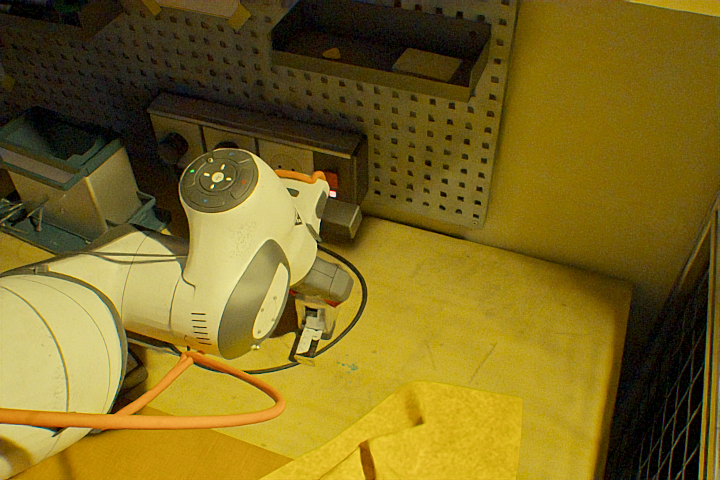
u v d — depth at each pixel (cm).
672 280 98.0
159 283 59.9
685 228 91.2
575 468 80.5
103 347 40.4
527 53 82.7
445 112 89.5
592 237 98.0
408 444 79.9
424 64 80.2
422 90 78.0
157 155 108.5
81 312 40.0
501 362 91.1
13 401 33.7
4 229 108.3
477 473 79.6
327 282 78.0
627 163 87.8
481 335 94.2
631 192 90.6
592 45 79.0
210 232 58.2
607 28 77.1
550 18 78.7
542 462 81.1
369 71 78.9
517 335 94.1
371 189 103.7
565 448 82.3
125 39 101.2
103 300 43.7
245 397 87.9
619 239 96.5
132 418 33.8
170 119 101.9
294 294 90.2
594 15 76.6
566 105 85.5
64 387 36.9
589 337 93.6
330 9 85.1
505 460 81.1
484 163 92.9
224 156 60.2
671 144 83.8
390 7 82.1
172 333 60.7
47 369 35.9
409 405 85.4
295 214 68.1
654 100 80.8
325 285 77.8
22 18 93.4
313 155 96.7
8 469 35.1
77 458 81.6
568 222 97.8
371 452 78.5
